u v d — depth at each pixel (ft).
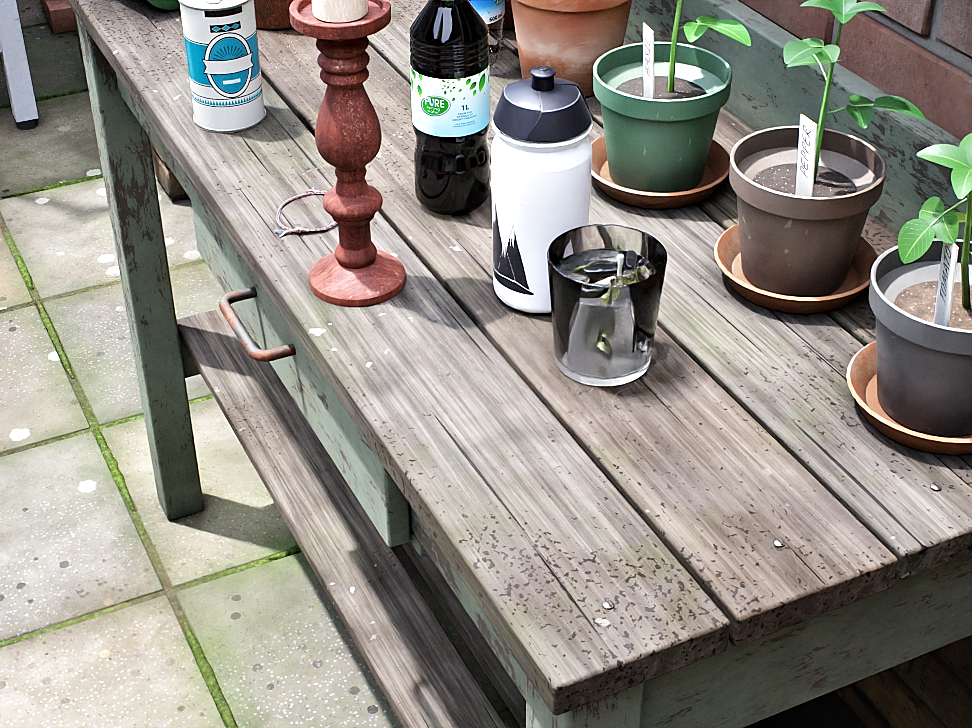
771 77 4.557
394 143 4.629
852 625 3.393
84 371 8.295
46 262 9.201
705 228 4.216
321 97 4.885
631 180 4.311
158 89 4.942
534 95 3.588
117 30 5.321
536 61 4.817
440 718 5.028
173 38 5.263
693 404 3.570
